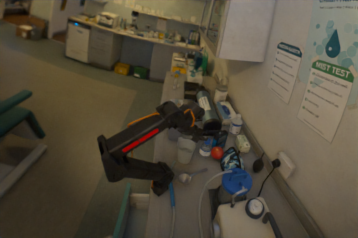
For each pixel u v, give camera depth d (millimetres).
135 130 297
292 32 756
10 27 1695
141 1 3172
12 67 1007
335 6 541
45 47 1883
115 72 2404
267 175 489
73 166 562
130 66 2929
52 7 2324
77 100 1265
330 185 267
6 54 1104
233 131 798
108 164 194
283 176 441
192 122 470
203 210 288
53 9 2359
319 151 373
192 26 3542
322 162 339
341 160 288
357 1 449
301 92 579
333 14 542
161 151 534
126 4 3049
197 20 3585
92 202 414
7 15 1999
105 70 2321
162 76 2689
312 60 581
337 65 462
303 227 232
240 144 671
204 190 375
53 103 993
